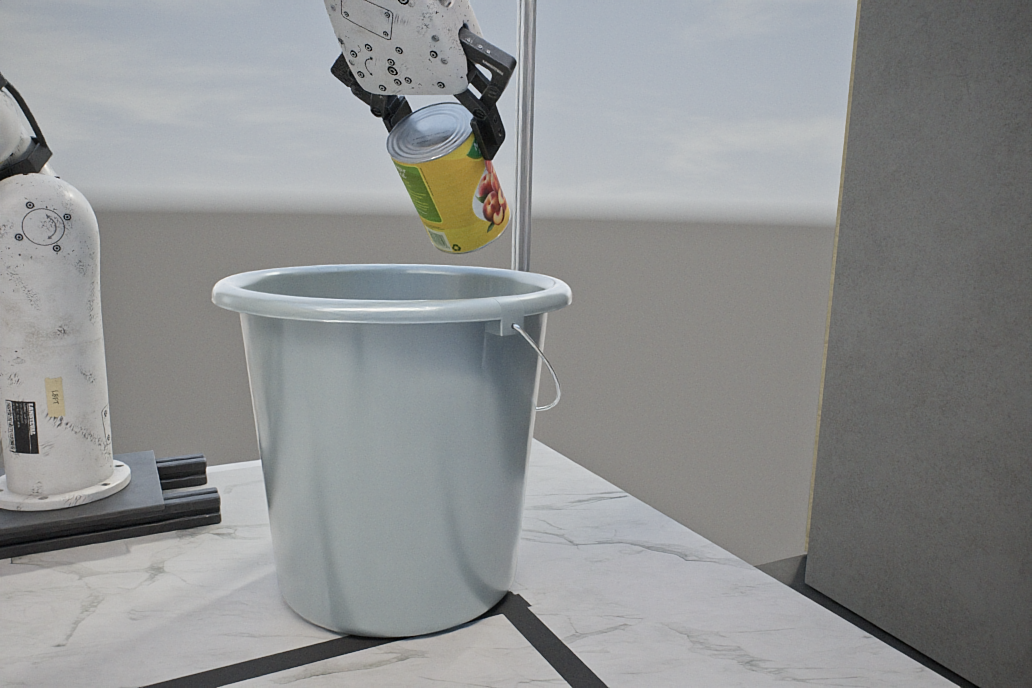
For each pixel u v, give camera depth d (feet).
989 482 5.804
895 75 6.317
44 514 2.406
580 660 1.916
